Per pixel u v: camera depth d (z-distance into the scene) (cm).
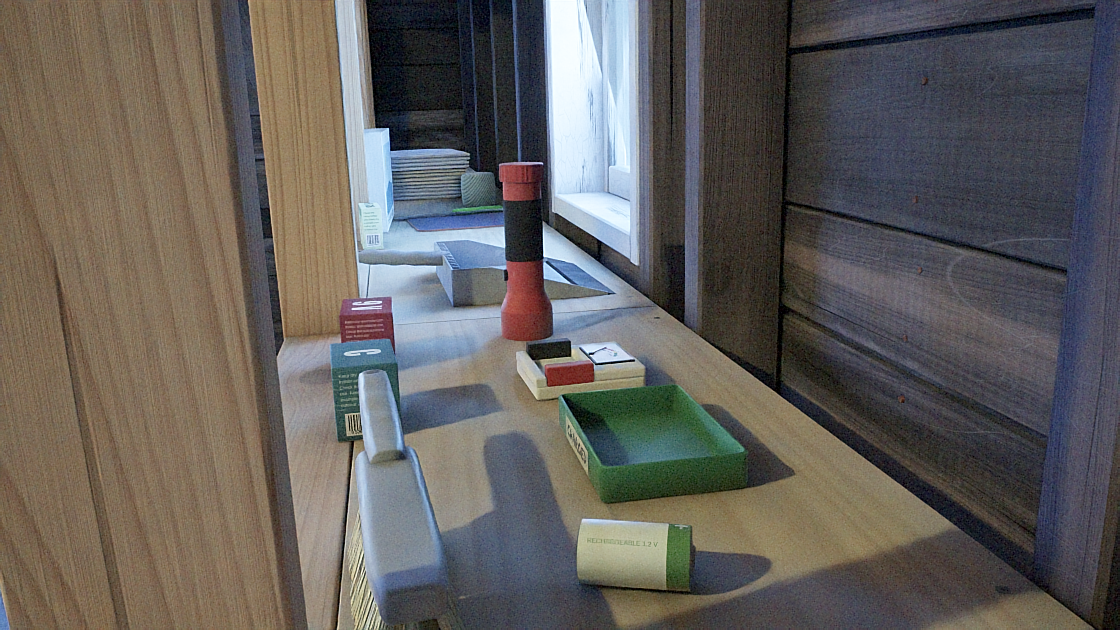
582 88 170.3
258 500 28.4
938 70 66.9
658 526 45.9
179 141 25.4
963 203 65.2
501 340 95.5
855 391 83.5
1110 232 39.6
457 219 192.4
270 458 28.3
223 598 29.0
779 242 95.6
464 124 370.1
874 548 49.7
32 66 24.2
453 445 66.7
